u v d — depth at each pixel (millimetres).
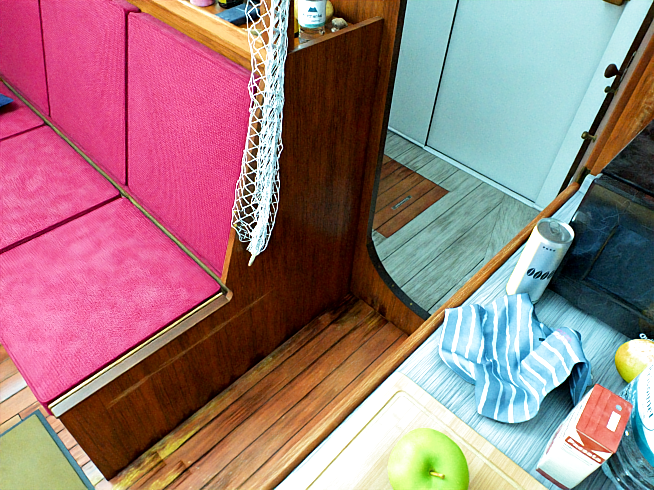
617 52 1841
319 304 1852
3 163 1752
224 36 1181
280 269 1508
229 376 1640
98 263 1439
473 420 685
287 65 1069
